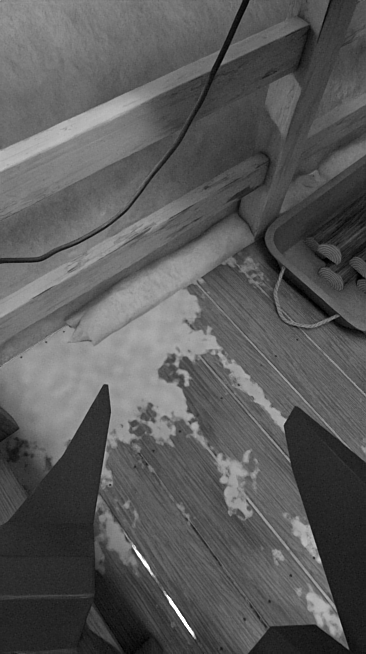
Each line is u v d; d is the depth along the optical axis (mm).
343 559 132
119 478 1051
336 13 805
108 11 931
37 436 1082
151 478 1055
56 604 64
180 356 1194
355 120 1256
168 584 960
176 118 779
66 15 894
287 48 830
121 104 700
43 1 875
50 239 1030
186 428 1111
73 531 83
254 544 1004
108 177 1044
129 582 958
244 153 1251
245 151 1249
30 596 62
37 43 877
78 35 912
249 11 1104
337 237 1268
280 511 1037
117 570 967
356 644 126
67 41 903
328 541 138
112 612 932
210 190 1055
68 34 902
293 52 851
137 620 929
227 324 1245
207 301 1274
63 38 899
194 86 749
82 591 64
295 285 1315
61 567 66
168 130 788
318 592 969
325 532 139
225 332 1234
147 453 1079
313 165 1491
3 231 961
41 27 876
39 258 572
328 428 1129
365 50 1358
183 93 744
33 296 905
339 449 141
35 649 71
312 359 1212
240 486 1058
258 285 1311
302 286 1265
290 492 1057
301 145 1102
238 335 1232
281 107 990
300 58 882
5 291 1030
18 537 75
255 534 1013
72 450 108
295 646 79
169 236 1070
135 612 935
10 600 61
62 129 669
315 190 1435
